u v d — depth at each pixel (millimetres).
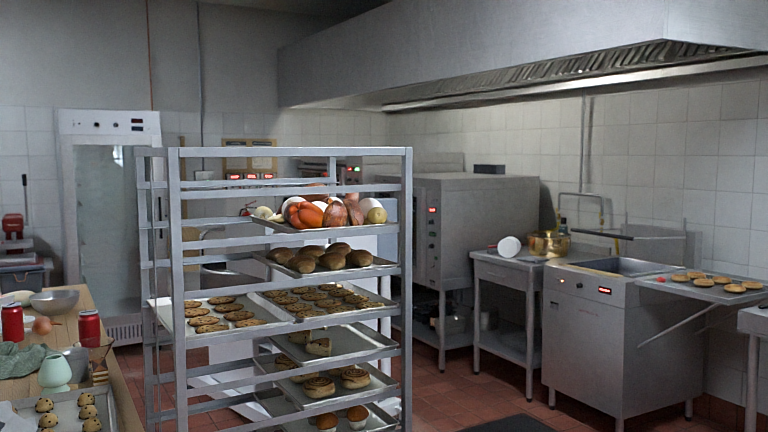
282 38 6120
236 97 5945
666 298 3423
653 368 3421
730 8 2572
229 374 3884
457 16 3503
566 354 3640
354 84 4664
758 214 3385
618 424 3380
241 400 2127
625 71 4072
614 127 4170
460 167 5615
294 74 5714
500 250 4105
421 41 3837
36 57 5112
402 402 1855
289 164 6273
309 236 1664
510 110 5060
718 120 3550
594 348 3453
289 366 2028
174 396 1544
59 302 2675
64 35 5196
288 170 6274
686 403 3680
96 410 1677
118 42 5399
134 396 4075
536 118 4805
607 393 3393
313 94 5355
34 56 5105
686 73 3571
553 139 4660
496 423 3629
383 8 4223
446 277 4343
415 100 6306
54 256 5304
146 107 5555
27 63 5085
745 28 2635
